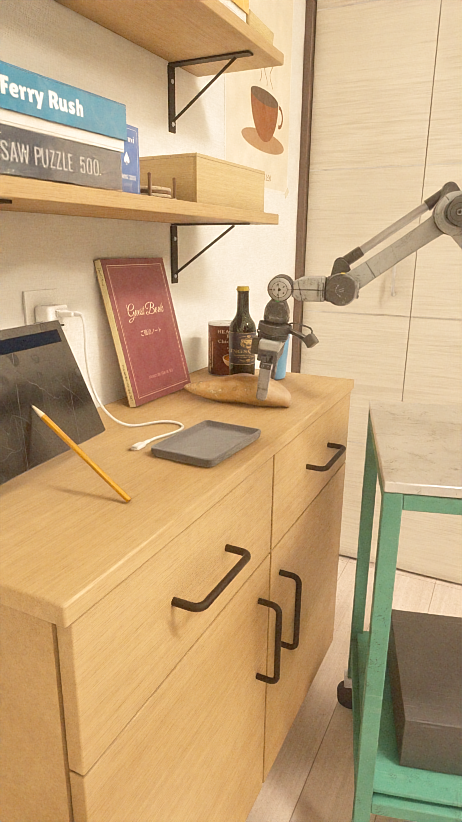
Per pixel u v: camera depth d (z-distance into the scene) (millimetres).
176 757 683
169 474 711
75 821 536
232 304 1463
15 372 656
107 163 671
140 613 564
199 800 767
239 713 865
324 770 1213
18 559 516
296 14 1583
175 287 1207
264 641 928
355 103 1655
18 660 508
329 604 1325
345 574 1941
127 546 540
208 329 1253
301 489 1001
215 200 978
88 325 974
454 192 834
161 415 958
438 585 1883
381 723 1061
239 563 689
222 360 1243
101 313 1000
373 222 1714
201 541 666
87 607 477
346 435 1254
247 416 957
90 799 527
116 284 984
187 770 718
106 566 506
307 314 1878
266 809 1128
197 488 670
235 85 1322
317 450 1060
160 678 620
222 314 1420
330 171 1733
